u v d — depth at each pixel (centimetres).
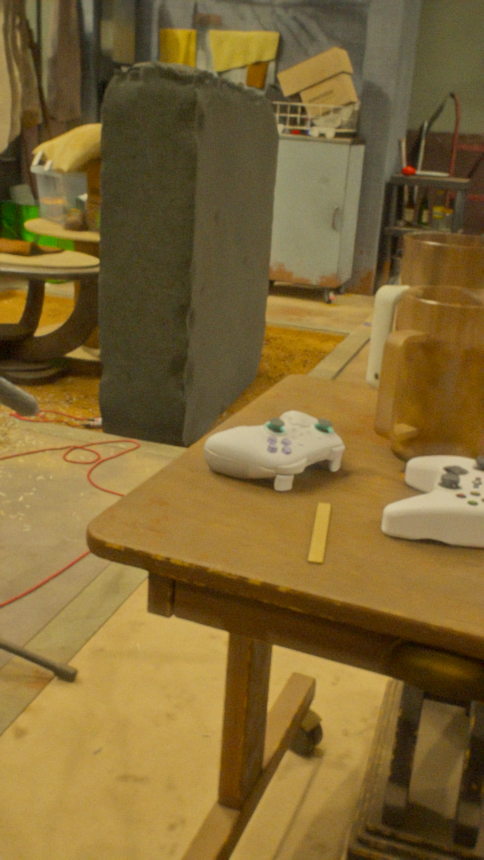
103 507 231.0
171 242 258.9
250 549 78.4
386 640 74.0
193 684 161.9
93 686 159.5
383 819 122.7
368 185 520.0
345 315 481.3
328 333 440.0
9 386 180.1
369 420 114.6
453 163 554.9
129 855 123.9
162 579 80.9
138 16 580.1
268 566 75.6
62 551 206.9
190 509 85.5
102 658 167.7
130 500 86.5
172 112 247.2
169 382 273.3
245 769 115.5
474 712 123.1
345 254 509.9
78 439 276.8
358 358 391.5
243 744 112.9
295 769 142.4
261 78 561.9
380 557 78.5
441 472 87.9
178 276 261.6
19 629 175.2
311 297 524.1
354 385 129.6
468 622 69.0
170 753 144.1
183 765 141.7
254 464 90.6
